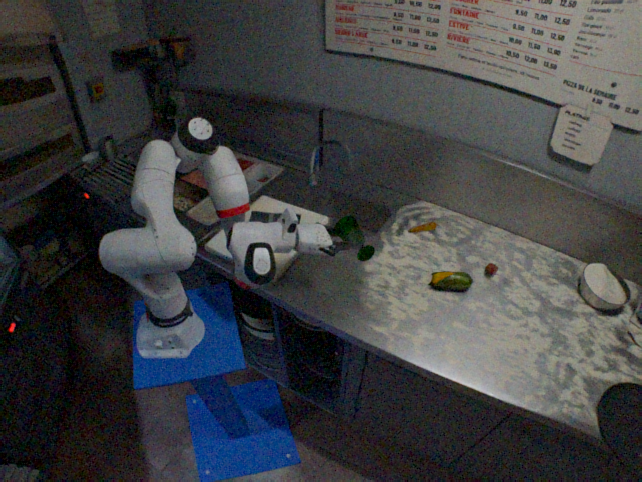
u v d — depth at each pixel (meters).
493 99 1.163
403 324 1.038
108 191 1.590
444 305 1.092
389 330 1.021
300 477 1.404
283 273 1.193
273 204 1.445
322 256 1.259
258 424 1.597
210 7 1.542
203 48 1.735
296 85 1.588
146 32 1.866
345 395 1.338
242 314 1.522
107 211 1.694
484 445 1.050
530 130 1.146
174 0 1.621
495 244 1.320
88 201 1.836
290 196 1.543
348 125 1.521
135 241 0.724
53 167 1.744
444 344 0.980
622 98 0.883
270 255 0.926
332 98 1.533
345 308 1.084
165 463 1.387
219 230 1.361
